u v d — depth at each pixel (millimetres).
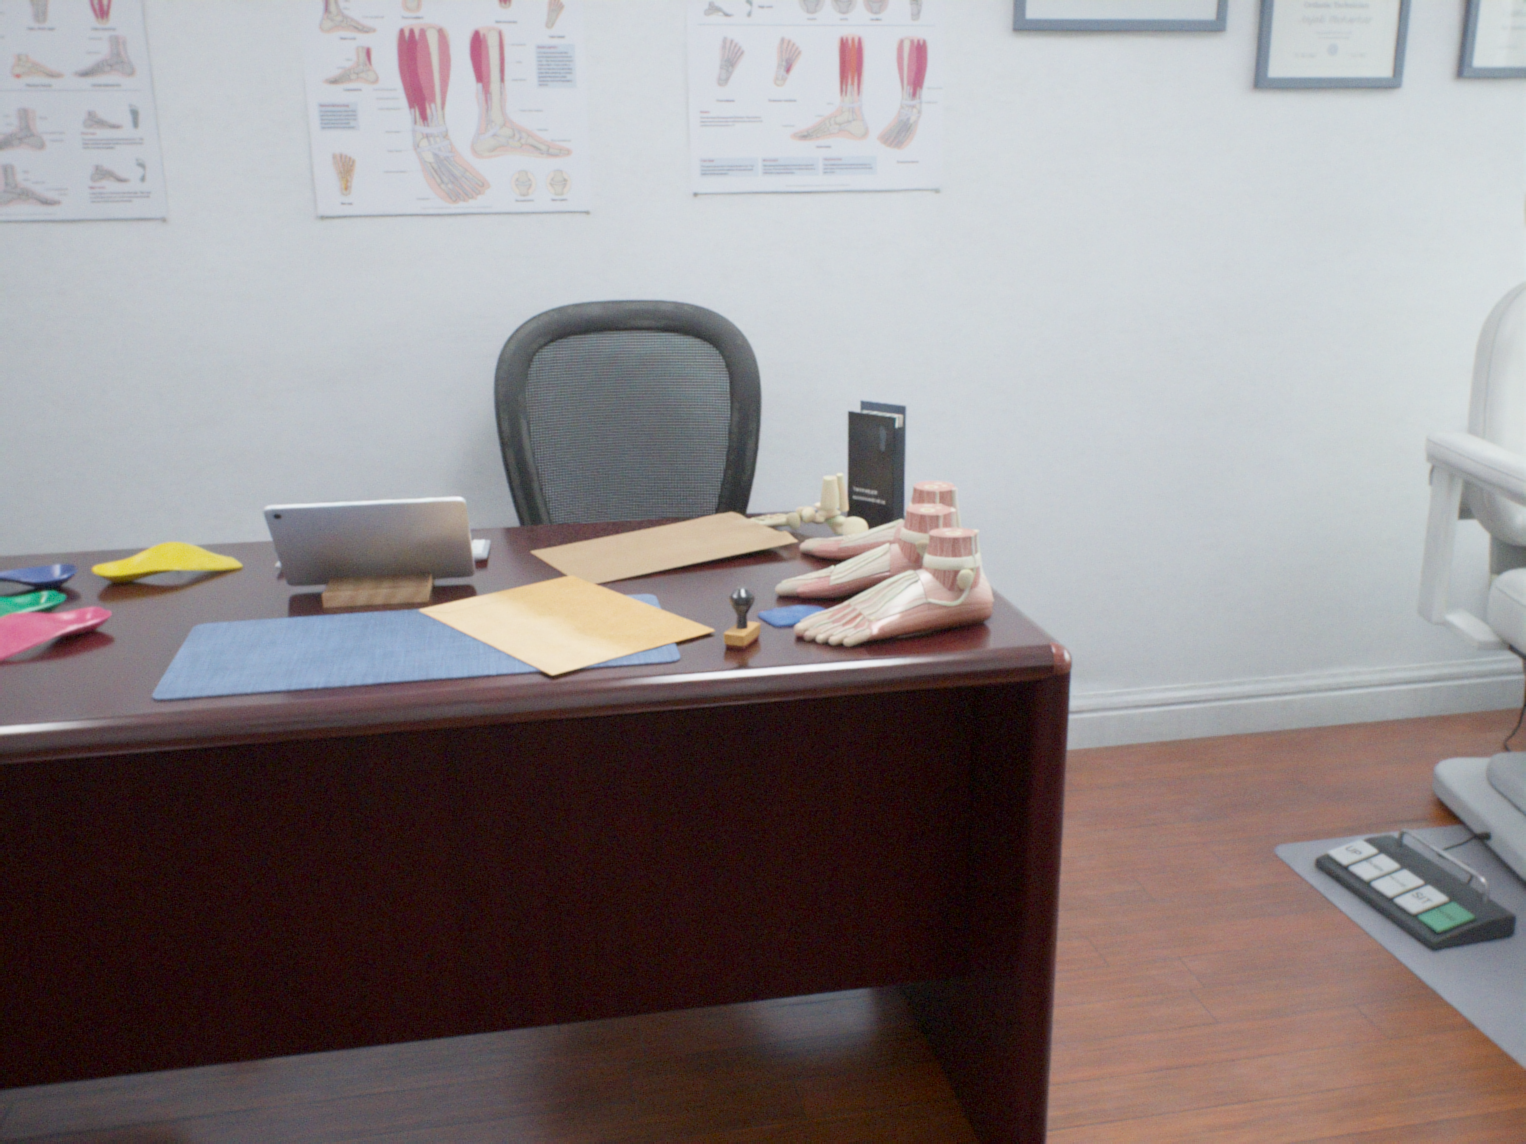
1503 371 2709
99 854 1699
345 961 1796
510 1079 2116
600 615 1744
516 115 2675
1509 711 3457
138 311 2645
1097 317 3012
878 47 2769
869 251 2879
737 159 2775
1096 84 2876
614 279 2796
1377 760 3188
